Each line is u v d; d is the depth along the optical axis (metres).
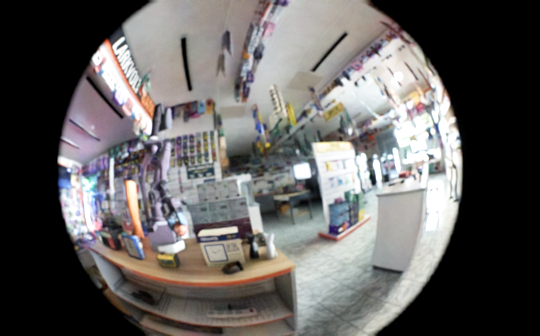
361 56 1.019
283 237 2.940
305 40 1.118
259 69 1.770
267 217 5.450
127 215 1.855
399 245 0.523
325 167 2.434
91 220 0.993
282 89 2.406
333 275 1.080
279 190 6.901
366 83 1.897
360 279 0.742
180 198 2.369
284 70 1.841
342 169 2.540
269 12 0.620
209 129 2.721
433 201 0.659
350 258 1.278
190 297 0.478
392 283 0.302
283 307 0.433
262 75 1.934
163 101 1.853
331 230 2.158
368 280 0.637
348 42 0.908
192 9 0.319
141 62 0.723
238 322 0.311
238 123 3.645
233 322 0.307
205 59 1.308
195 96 2.095
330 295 0.735
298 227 3.428
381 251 0.745
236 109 2.921
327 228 2.262
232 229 0.521
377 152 5.662
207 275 0.363
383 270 0.607
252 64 1.532
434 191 0.821
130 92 0.840
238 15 0.638
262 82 2.128
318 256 1.696
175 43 0.778
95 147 1.062
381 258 0.706
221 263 0.449
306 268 1.462
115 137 1.392
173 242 0.569
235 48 1.242
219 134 3.052
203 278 0.338
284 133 4.290
